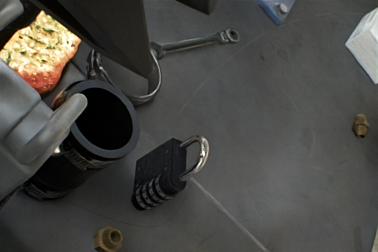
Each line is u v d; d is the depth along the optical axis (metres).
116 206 0.511
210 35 0.693
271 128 0.696
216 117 0.641
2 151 0.230
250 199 0.623
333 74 0.839
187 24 0.674
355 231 0.721
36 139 0.219
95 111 0.454
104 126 0.459
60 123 0.220
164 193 0.493
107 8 0.065
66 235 0.469
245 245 0.592
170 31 0.650
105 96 0.438
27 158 0.228
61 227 0.469
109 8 0.066
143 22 0.074
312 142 0.738
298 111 0.746
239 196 0.615
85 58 0.556
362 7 0.992
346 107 0.825
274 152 0.681
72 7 0.064
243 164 0.639
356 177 0.770
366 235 0.732
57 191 0.455
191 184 0.578
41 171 0.437
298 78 0.777
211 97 0.650
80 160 0.411
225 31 0.704
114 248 0.478
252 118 0.681
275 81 0.740
